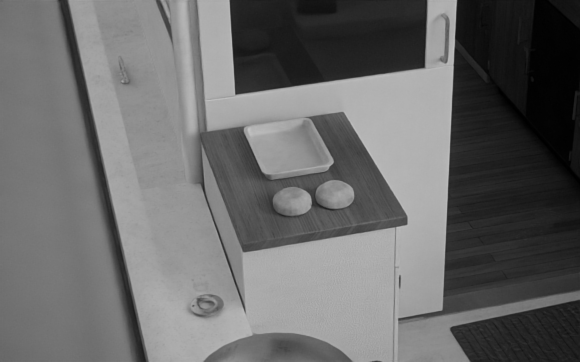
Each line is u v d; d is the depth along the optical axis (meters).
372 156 3.692
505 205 4.660
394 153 3.707
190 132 3.517
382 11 3.487
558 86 4.688
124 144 3.783
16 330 0.256
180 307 3.119
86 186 0.317
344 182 3.218
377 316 3.235
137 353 3.075
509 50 5.113
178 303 3.133
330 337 3.232
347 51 3.525
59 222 0.298
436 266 3.978
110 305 0.273
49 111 0.350
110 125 3.873
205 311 3.081
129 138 3.809
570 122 4.632
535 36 4.829
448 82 3.624
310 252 3.071
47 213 0.300
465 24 5.694
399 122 3.653
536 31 4.812
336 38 3.495
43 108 0.350
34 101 0.353
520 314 4.073
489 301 4.139
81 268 0.283
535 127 4.968
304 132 3.449
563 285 4.205
